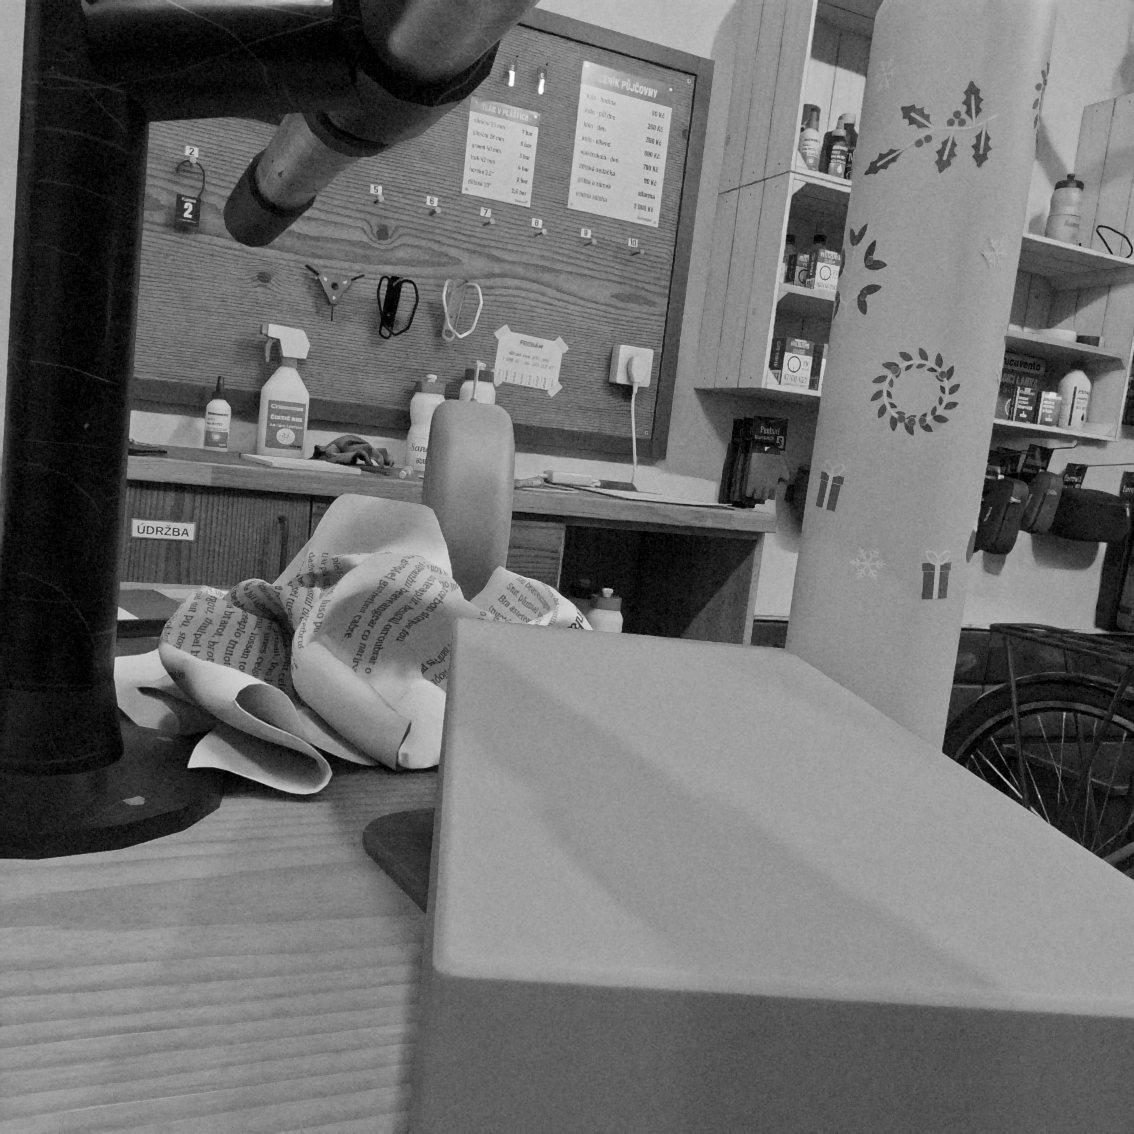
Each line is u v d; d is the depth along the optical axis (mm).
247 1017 181
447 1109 105
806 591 319
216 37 248
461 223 2134
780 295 2167
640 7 2240
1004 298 299
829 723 221
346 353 2082
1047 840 161
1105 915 134
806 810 162
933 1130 110
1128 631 2983
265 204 460
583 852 135
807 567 319
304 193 419
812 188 2189
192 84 252
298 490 1609
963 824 164
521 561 1794
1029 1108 111
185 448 1943
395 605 322
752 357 2214
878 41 305
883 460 300
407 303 2115
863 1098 109
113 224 249
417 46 240
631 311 2315
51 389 248
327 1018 184
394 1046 178
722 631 2092
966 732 1914
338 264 2050
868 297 302
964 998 109
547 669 243
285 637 355
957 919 128
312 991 192
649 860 135
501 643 268
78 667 260
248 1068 167
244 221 506
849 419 306
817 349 2297
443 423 497
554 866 130
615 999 105
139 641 439
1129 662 1555
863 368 303
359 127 292
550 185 2197
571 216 2226
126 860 237
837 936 119
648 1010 106
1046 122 2728
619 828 146
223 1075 165
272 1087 163
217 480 1560
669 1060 107
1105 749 3057
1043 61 293
